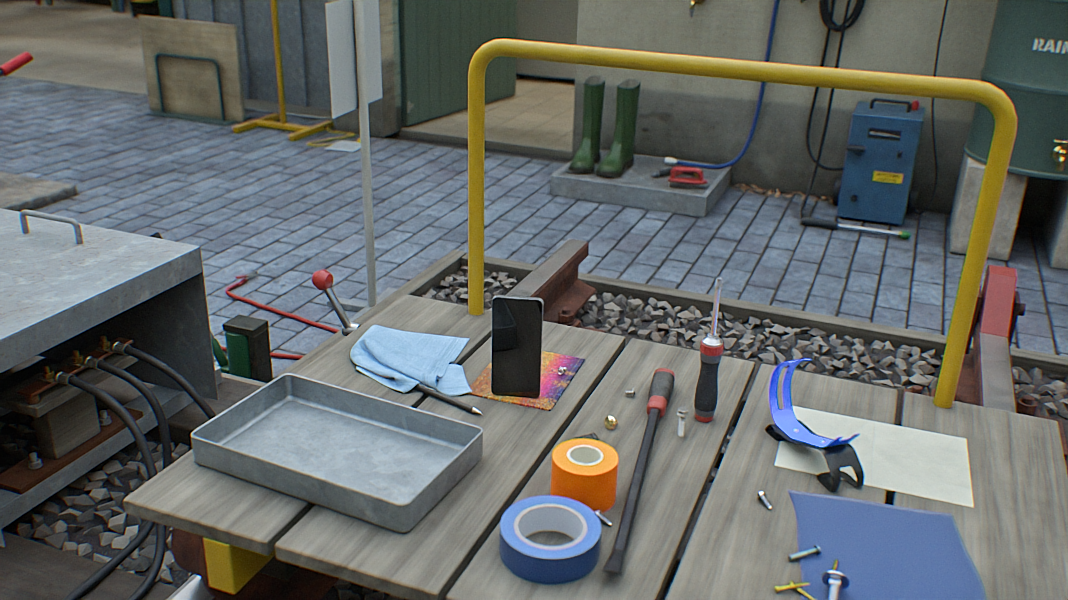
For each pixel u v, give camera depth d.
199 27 5.052
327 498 1.197
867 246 3.689
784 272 3.425
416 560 1.122
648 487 1.270
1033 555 1.168
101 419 1.957
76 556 1.670
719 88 4.250
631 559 1.135
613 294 2.837
